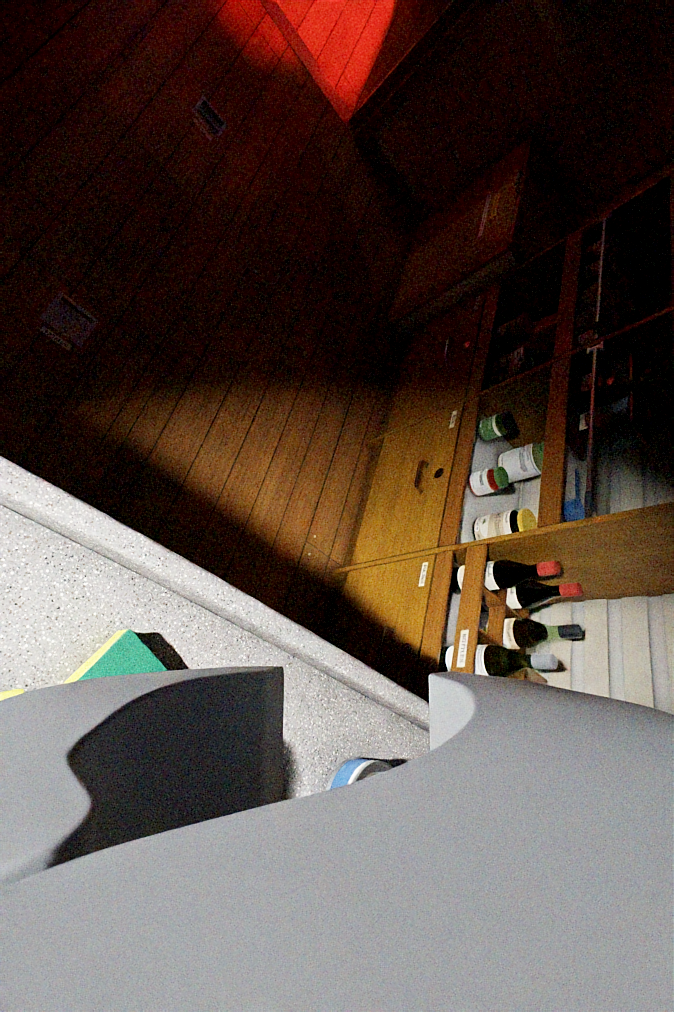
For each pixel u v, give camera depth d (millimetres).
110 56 1735
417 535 1653
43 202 1483
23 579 430
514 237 2038
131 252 1626
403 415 2088
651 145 2334
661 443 1652
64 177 1540
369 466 2166
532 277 2068
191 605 517
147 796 62
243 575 1643
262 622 535
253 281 1939
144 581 491
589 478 1322
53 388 1387
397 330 2448
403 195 2705
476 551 1448
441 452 1789
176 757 68
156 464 1526
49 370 1391
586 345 1575
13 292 1379
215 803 76
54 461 1349
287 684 574
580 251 1837
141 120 1760
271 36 2298
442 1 3534
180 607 509
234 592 519
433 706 83
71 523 436
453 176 2591
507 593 1490
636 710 61
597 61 2170
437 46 2239
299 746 569
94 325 1497
